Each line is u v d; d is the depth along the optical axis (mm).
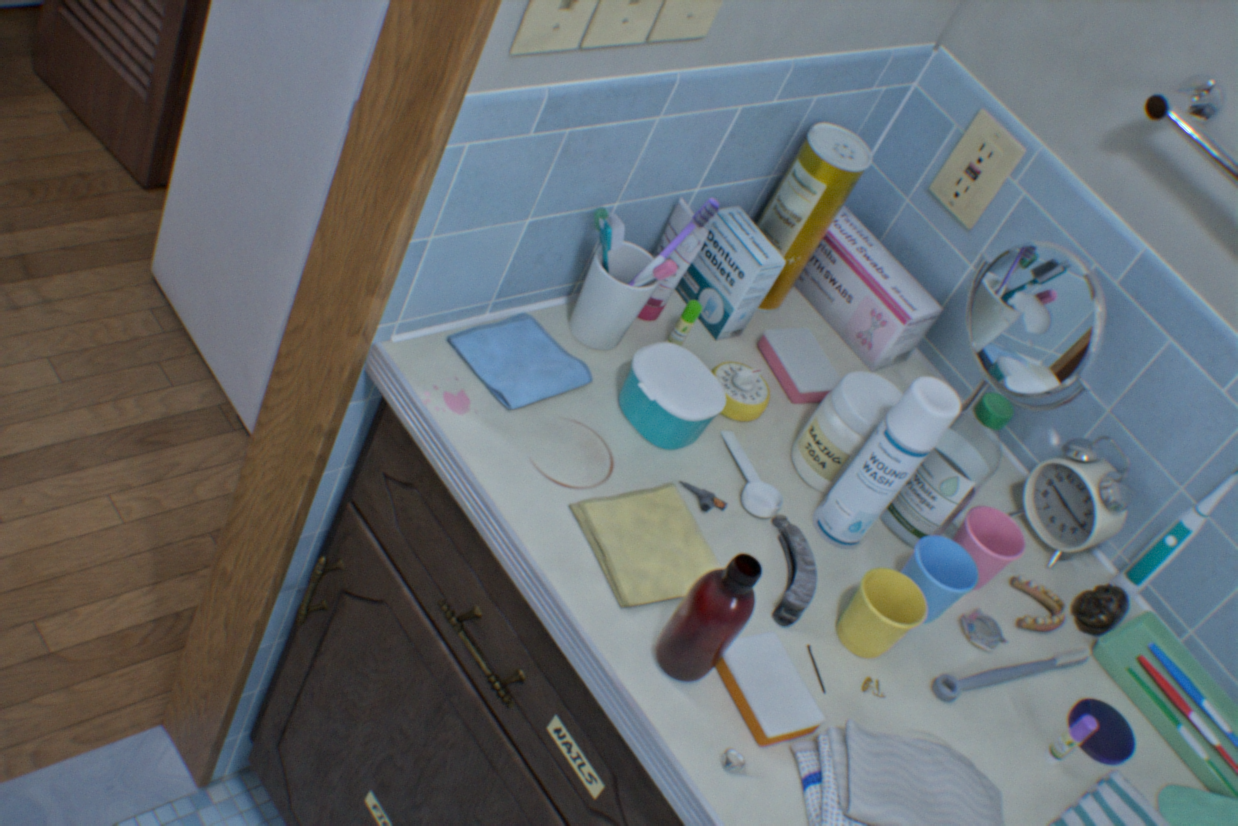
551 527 1364
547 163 1378
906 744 1310
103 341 2456
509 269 1478
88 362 2415
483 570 1411
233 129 2240
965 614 1484
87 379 2392
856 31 1518
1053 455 1637
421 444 1413
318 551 1692
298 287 1491
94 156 2737
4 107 2737
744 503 1462
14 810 1886
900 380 1699
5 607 2074
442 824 1585
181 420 2407
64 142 2733
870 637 1368
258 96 2161
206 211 2366
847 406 1463
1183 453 1518
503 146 1321
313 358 1489
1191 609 1551
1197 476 1512
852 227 1715
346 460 1576
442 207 1338
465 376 1452
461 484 1378
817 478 1514
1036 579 1557
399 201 1312
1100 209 1527
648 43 1335
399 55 1262
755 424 1559
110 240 2612
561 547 1352
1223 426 1478
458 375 1450
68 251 2559
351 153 1352
